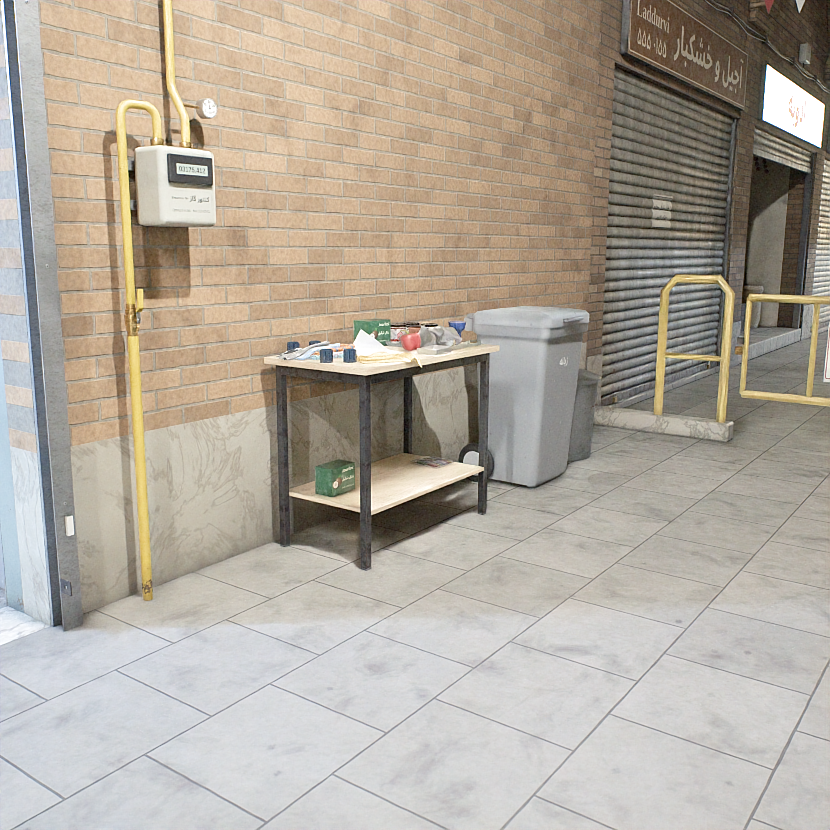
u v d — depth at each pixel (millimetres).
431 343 3489
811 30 9592
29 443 2523
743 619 2685
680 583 2971
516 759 1942
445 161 4041
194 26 2789
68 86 2457
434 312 4109
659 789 1837
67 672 2325
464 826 1716
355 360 3035
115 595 2789
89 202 2553
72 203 2508
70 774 1877
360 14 3438
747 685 2278
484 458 3669
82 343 2587
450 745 1995
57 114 2439
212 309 2985
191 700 2185
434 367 3275
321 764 1918
